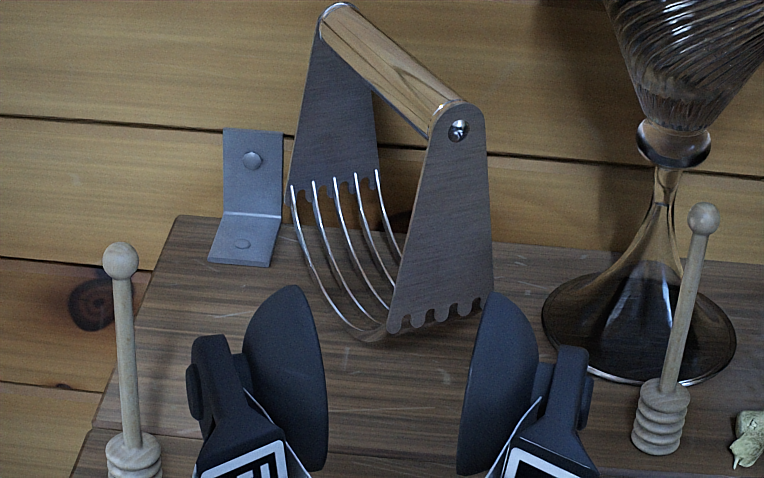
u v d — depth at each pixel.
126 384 0.444
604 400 0.542
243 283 0.604
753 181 0.631
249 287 0.601
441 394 0.540
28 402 0.736
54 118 0.643
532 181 0.637
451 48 0.604
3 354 0.719
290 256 0.626
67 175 0.656
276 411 0.261
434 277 0.521
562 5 0.590
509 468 0.249
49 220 0.671
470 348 0.569
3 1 0.608
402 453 0.508
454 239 0.516
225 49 0.613
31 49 0.621
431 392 0.541
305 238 0.641
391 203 0.649
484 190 0.511
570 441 0.245
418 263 0.514
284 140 0.641
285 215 0.658
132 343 0.437
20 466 0.763
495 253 0.638
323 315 0.585
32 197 0.664
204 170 0.648
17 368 0.724
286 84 0.620
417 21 0.599
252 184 0.641
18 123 0.646
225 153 0.633
